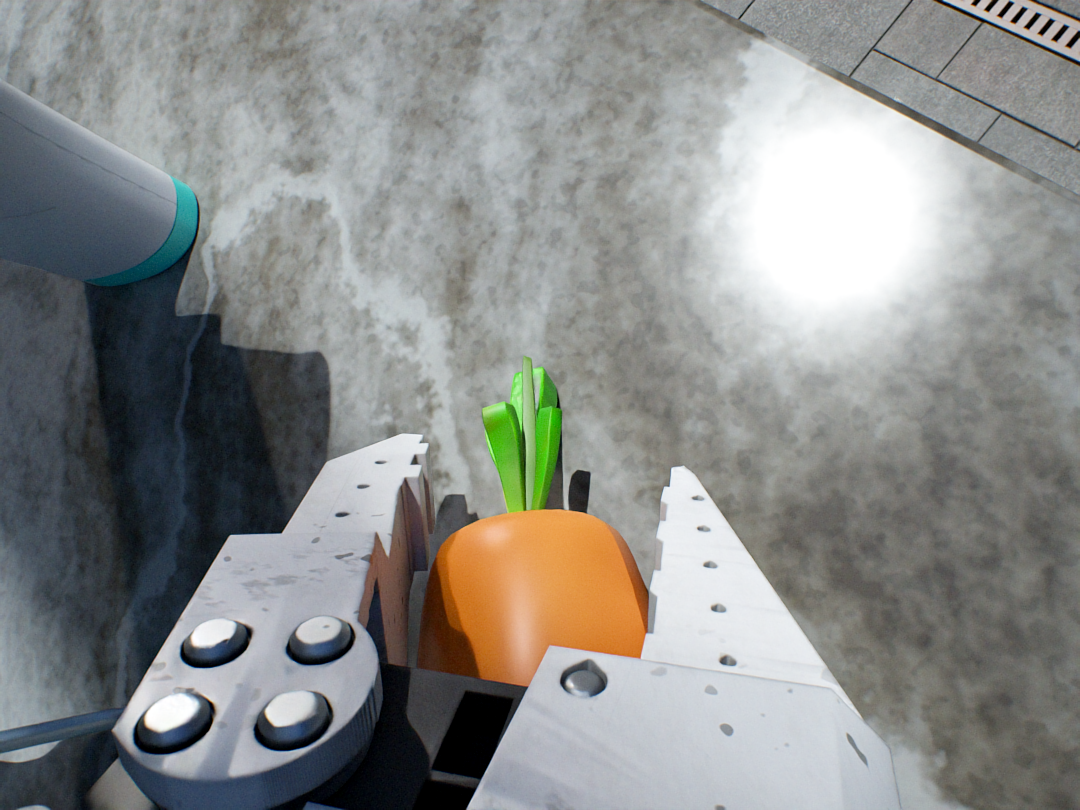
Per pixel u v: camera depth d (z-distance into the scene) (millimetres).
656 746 69
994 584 130
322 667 74
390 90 195
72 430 208
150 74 227
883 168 150
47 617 198
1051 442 132
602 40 177
